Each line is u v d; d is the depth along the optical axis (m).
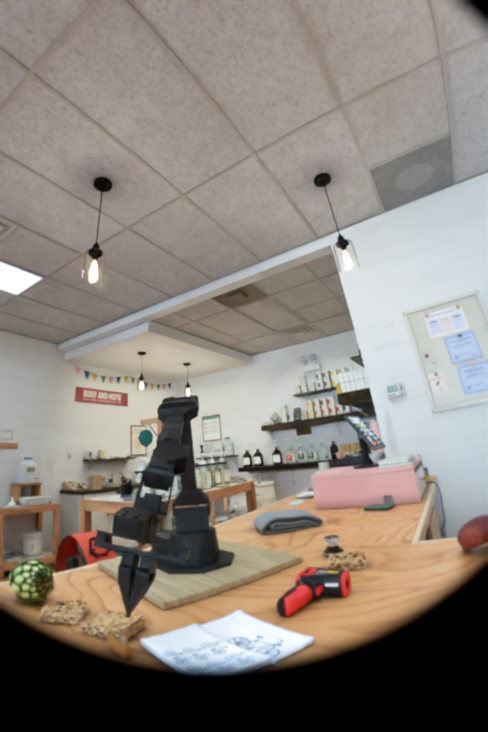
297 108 1.902
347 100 1.864
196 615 0.536
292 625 0.463
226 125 1.976
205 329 4.930
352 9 1.405
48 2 1.273
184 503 0.867
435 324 2.343
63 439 4.764
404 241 2.680
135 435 5.884
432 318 2.368
